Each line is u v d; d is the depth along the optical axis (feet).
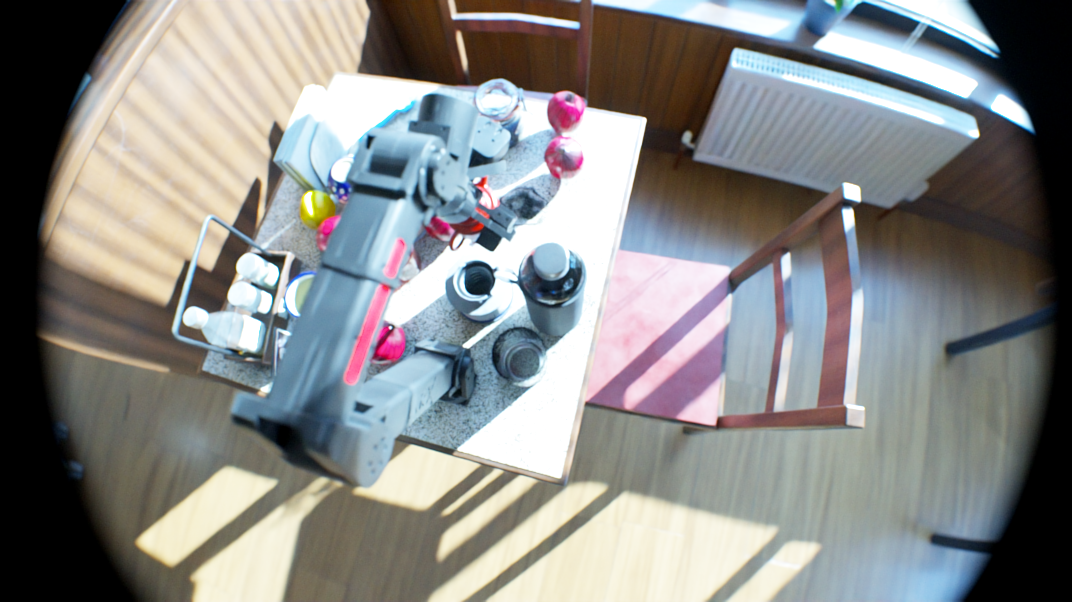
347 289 1.091
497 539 4.337
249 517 4.470
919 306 4.830
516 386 2.378
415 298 2.553
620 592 4.139
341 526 4.422
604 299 2.506
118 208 2.287
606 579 4.182
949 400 4.492
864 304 4.872
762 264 3.119
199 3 2.399
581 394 2.355
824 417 2.027
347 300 1.081
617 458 4.520
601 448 4.556
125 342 2.515
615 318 3.401
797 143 4.313
